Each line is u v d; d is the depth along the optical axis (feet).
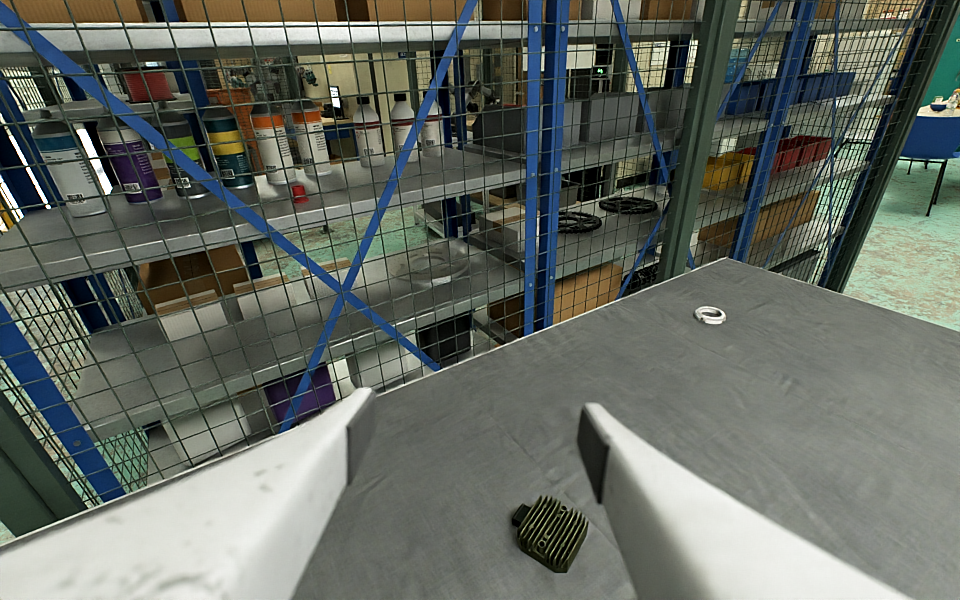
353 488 1.982
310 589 1.602
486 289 3.511
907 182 15.594
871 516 1.735
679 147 4.167
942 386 2.361
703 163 4.261
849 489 1.845
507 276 4.014
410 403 2.466
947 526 1.683
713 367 2.605
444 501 1.897
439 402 2.461
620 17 3.336
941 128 11.746
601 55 12.032
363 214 2.877
